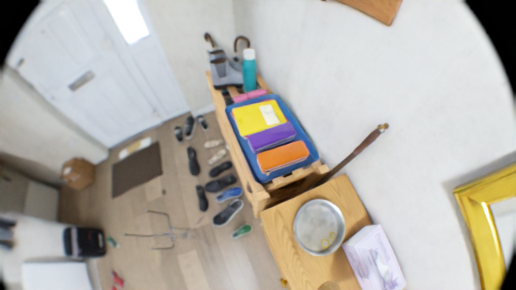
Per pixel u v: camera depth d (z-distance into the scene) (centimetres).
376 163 37.2
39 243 52.7
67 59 55.5
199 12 74.9
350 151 46.4
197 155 145.2
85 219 118.7
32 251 44.2
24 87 39.2
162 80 122.3
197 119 158.0
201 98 148.2
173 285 100.3
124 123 137.8
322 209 45.3
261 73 89.0
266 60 75.2
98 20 50.2
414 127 22.9
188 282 101.9
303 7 33.9
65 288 56.1
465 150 13.3
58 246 69.5
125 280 98.5
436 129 18.1
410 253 29.7
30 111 52.7
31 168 84.9
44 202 103.1
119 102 114.3
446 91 13.6
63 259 69.3
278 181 59.8
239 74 76.8
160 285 99.6
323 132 57.2
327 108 49.3
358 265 34.3
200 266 107.3
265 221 44.6
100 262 102.5
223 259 109.8
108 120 122.5
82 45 55.8
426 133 20.5
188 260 108.9
